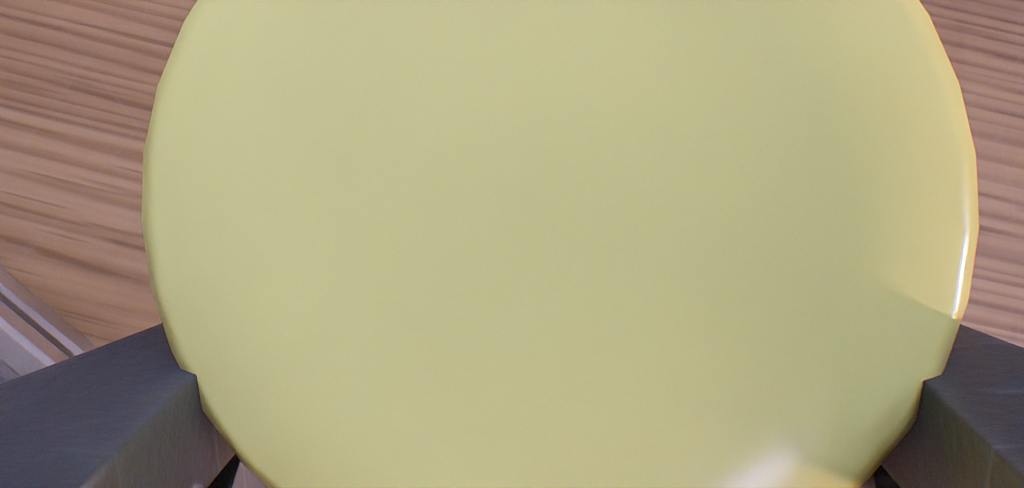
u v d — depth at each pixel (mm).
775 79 104
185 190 113
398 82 109
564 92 107
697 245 106
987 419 96
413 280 111
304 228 112
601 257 108
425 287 111
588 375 109
